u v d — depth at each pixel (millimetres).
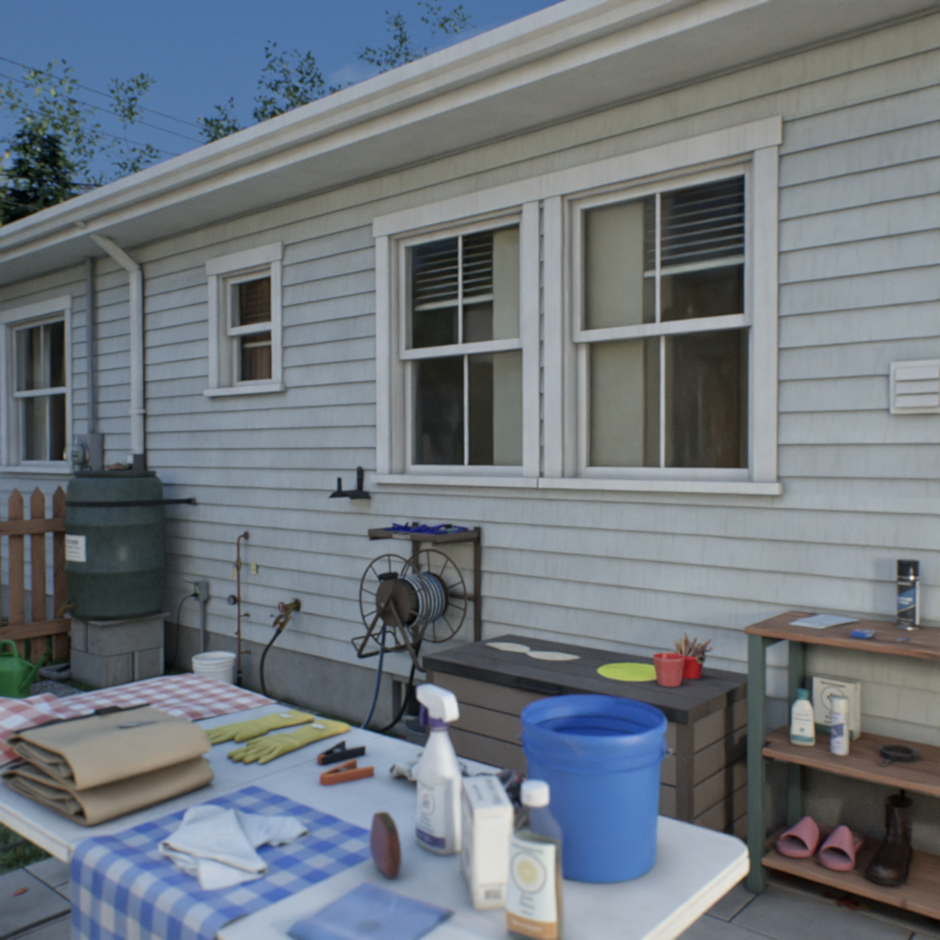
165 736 1749
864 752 2784
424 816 1508
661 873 1422
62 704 2310
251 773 1869
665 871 1428
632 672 3218
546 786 1222
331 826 1601
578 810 1385
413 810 1674
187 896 1337
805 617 3014
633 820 1392
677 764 2804
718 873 1422
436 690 1528
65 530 5848
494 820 1311
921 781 2538
